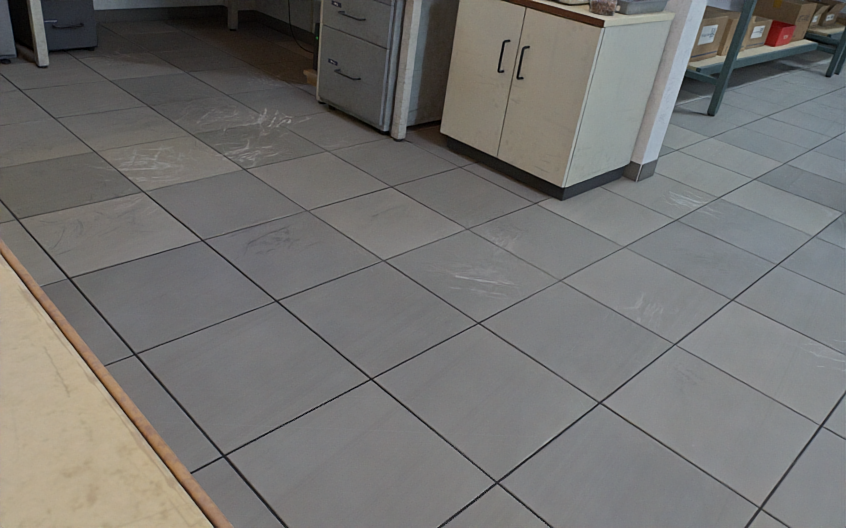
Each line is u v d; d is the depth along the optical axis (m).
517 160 2.324
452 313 1.632
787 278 2.002
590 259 1.955
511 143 2.323
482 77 2.336
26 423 0.156
